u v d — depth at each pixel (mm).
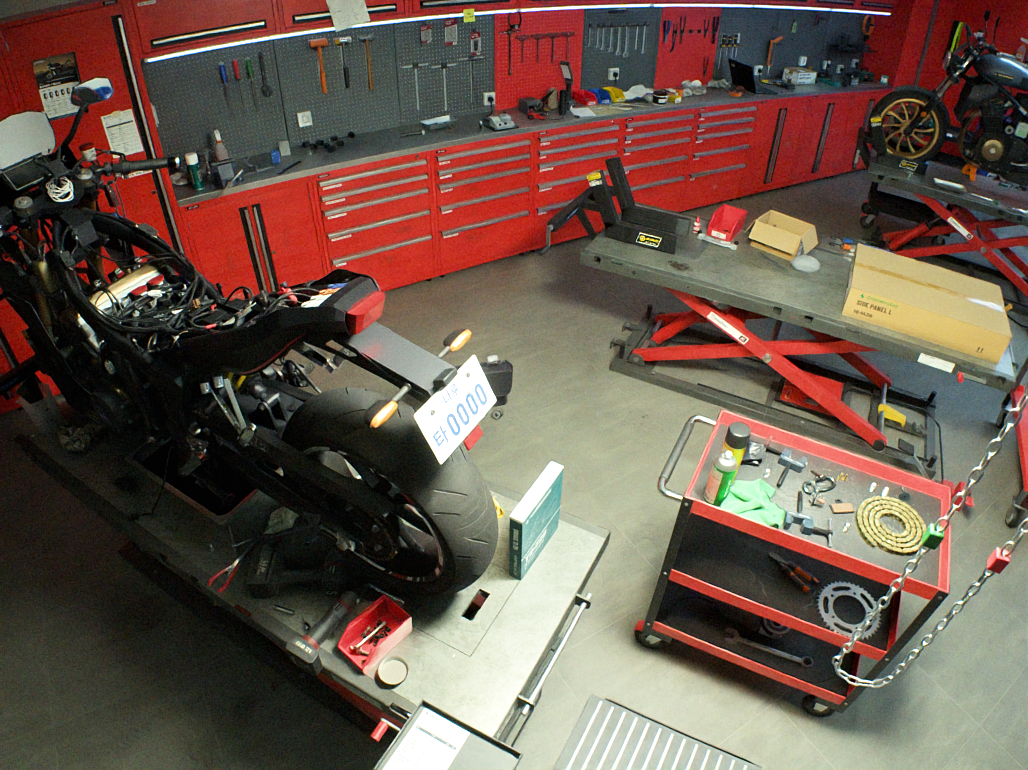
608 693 2169
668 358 3485
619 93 4640
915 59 5816
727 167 5230
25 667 2114
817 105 5414
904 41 5560
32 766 1822
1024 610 2329
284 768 1929
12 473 2911
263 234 3551
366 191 3693
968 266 4737
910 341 2624
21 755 1846
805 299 2873
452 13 3552
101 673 2136
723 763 1917
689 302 3145
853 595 1875
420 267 4241
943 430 3233
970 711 2013
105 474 2028
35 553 2541
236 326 1315
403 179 3779
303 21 3153
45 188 1583
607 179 4649
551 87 4463
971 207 3976
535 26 4116
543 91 4450
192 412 1590
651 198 4997
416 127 4040
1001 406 3200
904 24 5483
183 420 1581
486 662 1564
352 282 1214
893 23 5580
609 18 4359
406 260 4152
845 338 2733
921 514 1706
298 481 1477
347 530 1471
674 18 4634
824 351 2989
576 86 4564
